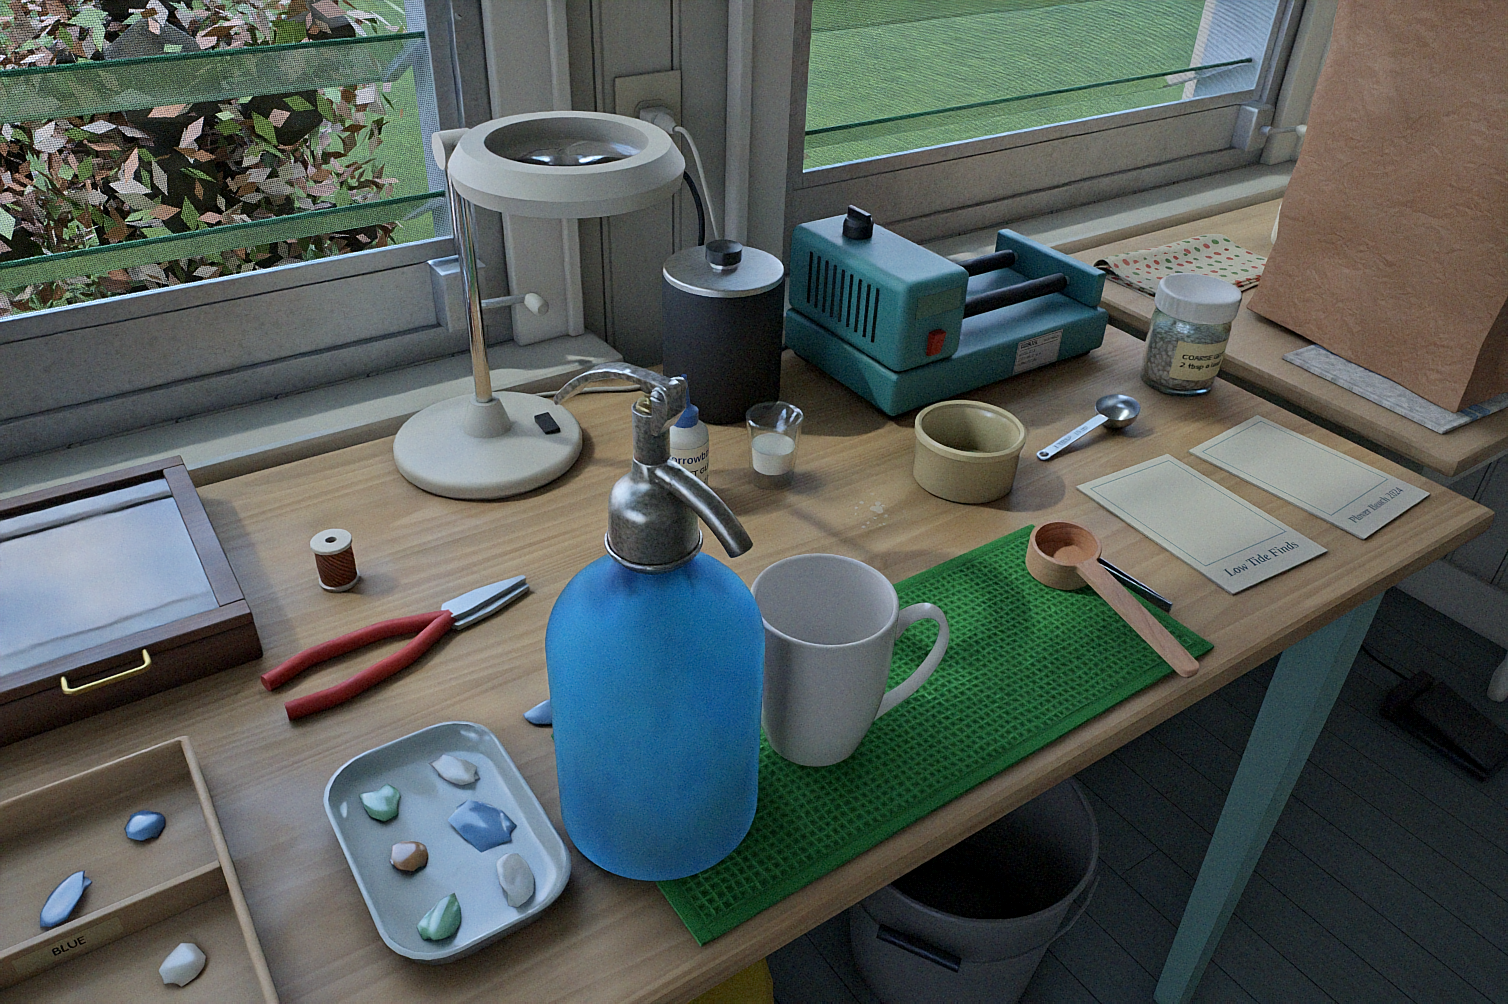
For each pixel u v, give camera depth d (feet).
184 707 2.236
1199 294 3.339
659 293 3.808
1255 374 3.676
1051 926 3.915
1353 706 5.818
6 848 1.924
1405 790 5.349
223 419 3.109
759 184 3.748
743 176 3.668
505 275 3.454
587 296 3.652
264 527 2.749
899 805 2.071
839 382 3.478
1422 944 4.648
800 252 3.376
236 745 2.157
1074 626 2.516
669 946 1.826
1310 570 2.739
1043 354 3.503
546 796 2.077
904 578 2.661
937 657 2.111
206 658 2.285
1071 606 2.575
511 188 1.932
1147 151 4.969
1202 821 5.152
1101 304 4.129
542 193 1.924
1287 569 2.733
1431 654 6.182
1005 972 3.992
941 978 4.009
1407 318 3.479
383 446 3.080
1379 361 3.590
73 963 1.749
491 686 2.313
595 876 1.934
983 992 4.063
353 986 1.750
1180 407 3.413
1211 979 4.483
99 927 1.750
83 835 1.951
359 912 1.860
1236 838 3.768
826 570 2.147
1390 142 3.364
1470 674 6.054
